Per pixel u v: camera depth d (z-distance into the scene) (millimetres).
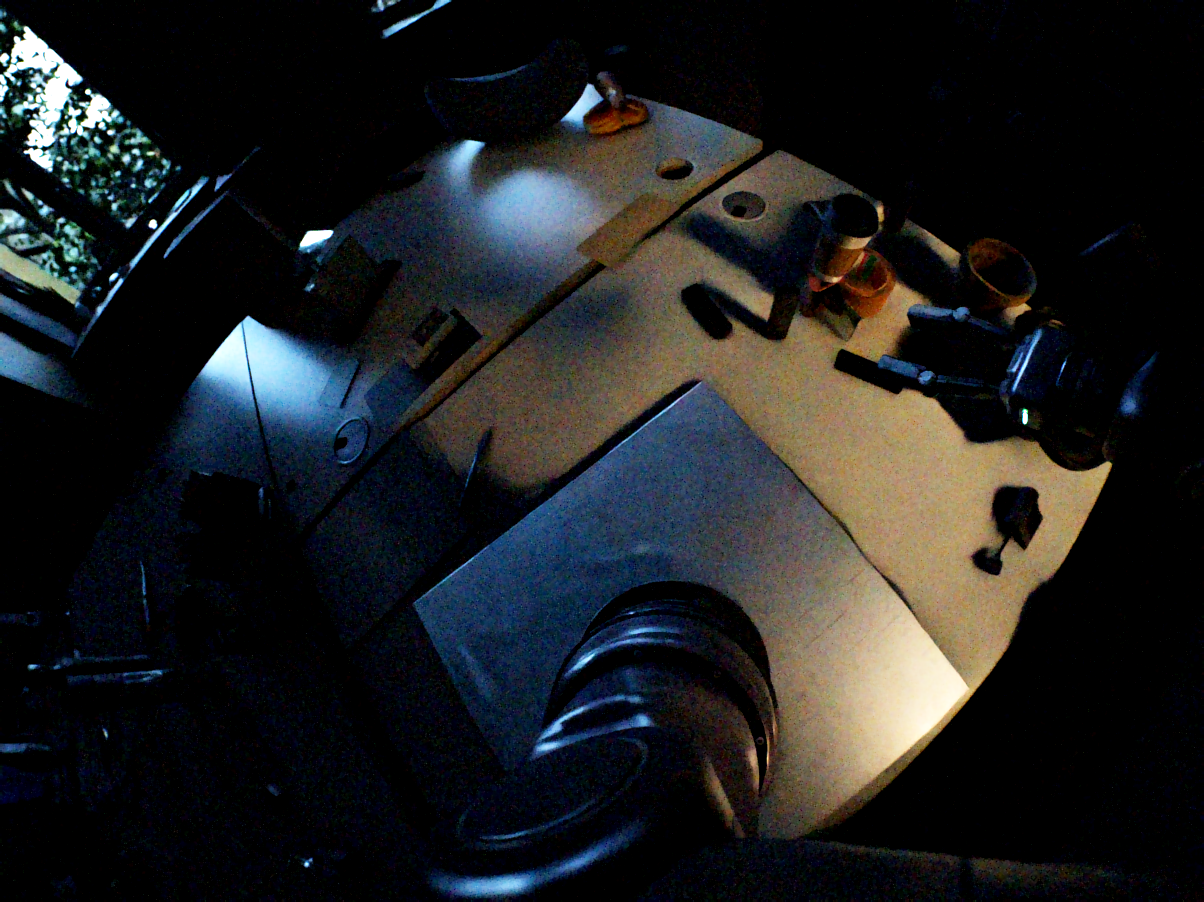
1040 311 362
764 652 344
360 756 410
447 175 822
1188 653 551
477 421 566
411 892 333
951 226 1296
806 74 801
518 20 1828
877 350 477
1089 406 126
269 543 535
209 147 1361
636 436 491
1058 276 1119
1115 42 1052
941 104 1569
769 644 383
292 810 394
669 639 213
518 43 1956
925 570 380
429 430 580
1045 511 359
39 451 1228
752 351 514
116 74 793
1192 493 86
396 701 453
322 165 1632
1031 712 274
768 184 613
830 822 312
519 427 548
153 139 1196
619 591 435
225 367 797
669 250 600
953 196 1344
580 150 739
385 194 867
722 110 1104
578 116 798
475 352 600
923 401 442
